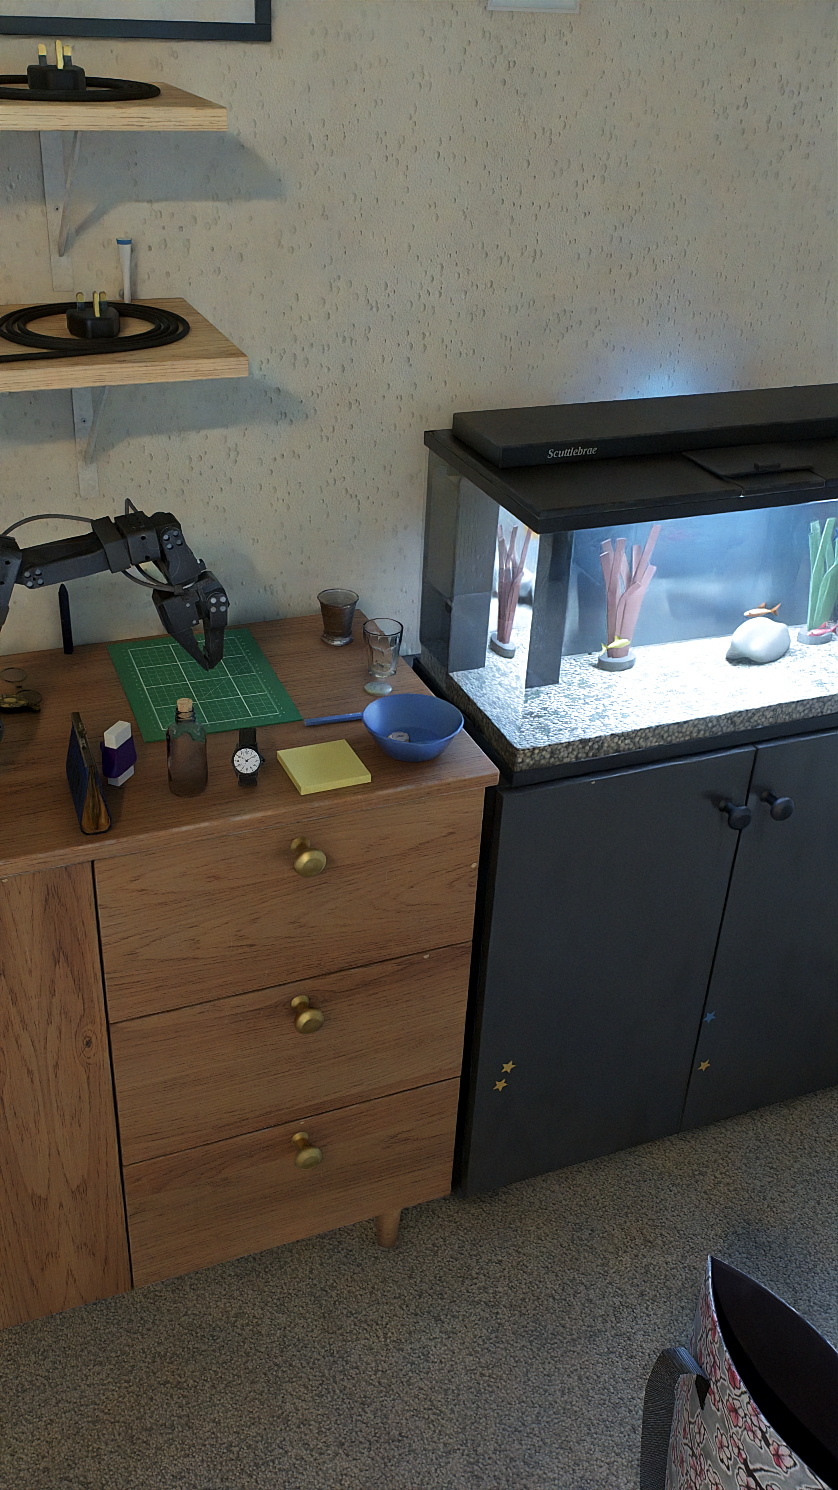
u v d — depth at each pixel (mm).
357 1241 1854
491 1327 1747
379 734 1452
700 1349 1329
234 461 1603
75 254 1420
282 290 1524
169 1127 1496
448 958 1535
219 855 1339
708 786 1646
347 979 1490
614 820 1612
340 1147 1623
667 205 1657
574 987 1734
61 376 1222
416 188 1526
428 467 1635
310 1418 1627
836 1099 2131
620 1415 1649
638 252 1673
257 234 1483
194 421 1560
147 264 1453
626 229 1651
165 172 1415
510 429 1507
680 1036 1872
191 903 1354
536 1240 1869
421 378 1643
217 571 1665
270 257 1501
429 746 1393
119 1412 1622
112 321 1300
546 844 1588
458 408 1683
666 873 1695
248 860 1356
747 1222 1913
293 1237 1672
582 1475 1581
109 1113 1451
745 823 1646
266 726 1472
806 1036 1991
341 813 1363
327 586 1735
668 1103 1939
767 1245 1880
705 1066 1928
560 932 1672
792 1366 1313
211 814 1318
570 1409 1653
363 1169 1660
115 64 1347
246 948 1412
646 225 1659
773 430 1583
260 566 1684
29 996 1333
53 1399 1633
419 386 1648
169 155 1408
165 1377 1665
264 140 1437
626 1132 1934
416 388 1647
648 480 1457
